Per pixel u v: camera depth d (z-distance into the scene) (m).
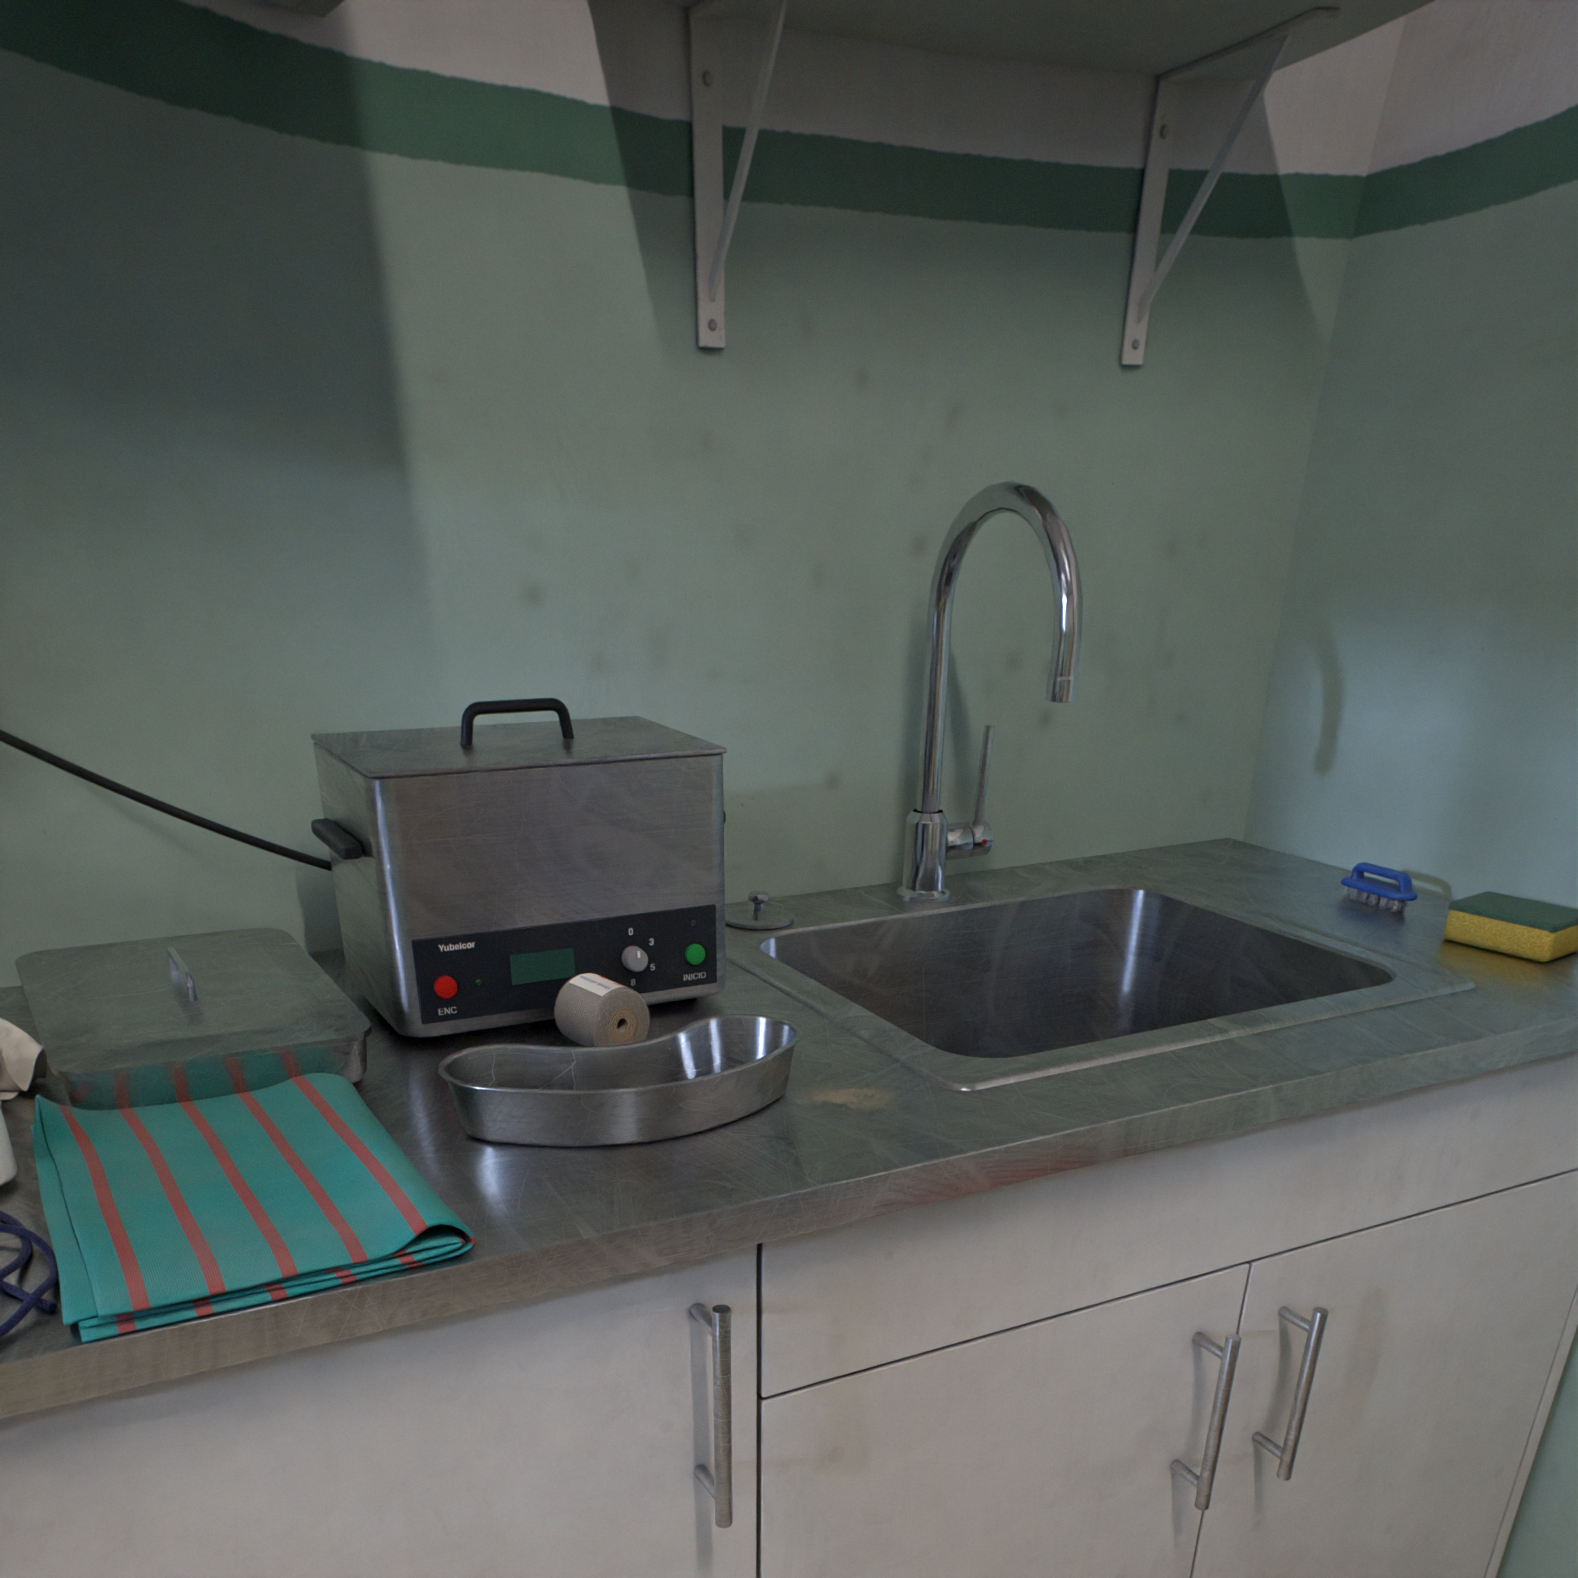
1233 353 1.479
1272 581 1.621
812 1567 1.117
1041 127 1.303
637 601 1.308
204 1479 0.841
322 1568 0.905
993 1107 1.020
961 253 1.313
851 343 1.300
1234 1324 1.229
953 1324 1.072
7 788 1.149
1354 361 1.507
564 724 1.123
